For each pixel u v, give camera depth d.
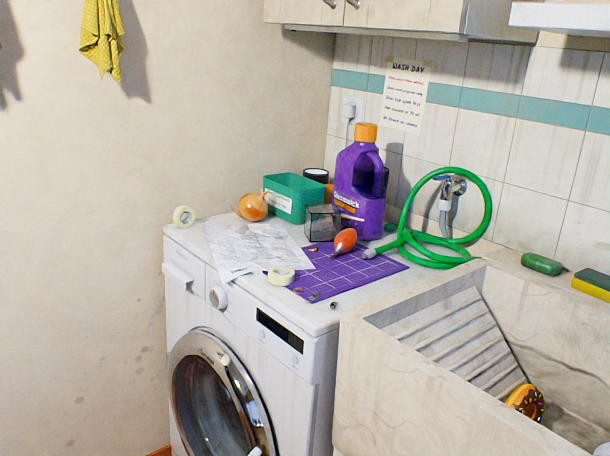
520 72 1.147
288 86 1.508
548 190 1.146
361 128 1.266
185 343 1.233
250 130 1.467
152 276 1.400
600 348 0.989
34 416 1.293
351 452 0.931
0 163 1.070
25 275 1.174
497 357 1.059
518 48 1.140
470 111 1.259
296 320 0.945
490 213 1.255
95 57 1.096
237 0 1.316
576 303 1.011
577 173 1.091
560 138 1.106
